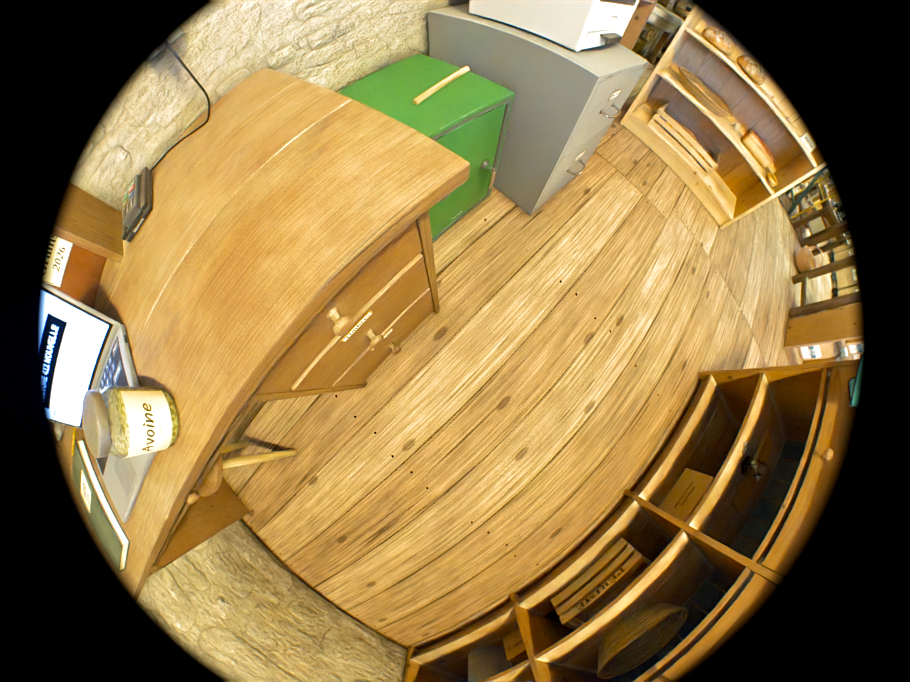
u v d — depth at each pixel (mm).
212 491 476
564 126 567
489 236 1048
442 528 897
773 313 1055
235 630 348
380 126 259
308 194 245
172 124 245
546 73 443
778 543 179
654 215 1094
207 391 215
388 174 248
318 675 376
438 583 853
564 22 300
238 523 827
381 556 870
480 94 522
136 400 147
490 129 631
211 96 275
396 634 789
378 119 261
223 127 271
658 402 969
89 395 91
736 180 925
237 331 225
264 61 300
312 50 359
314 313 251
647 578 476
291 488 902
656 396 973
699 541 432
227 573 545
